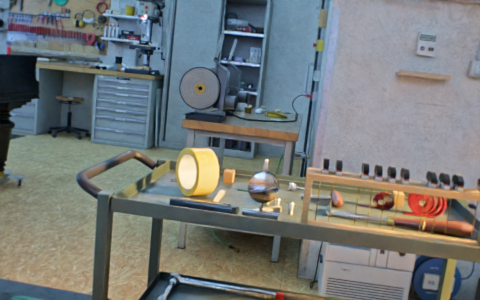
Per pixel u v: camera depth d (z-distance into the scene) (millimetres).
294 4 6984
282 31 7056
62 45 7462
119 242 3410
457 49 2846
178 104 6890
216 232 3822
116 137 6820
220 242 3620
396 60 2897
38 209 3893
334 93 2968
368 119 2963
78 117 7604
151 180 1312
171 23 6745
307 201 1030
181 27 6741
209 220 1025
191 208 1027
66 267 2930
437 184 1046
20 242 3215
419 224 1124
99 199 1049
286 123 3645
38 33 7483
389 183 1005
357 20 2894
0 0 7310
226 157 6844
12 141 6375
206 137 6904
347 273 2757
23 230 3425
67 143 6631
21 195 4196
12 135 6740
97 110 6802
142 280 2876
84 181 1084
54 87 7287
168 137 6971
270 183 1044
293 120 3815
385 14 2870
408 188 1001
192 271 3074
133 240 3475
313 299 1436
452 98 2886
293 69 7109
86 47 7126
